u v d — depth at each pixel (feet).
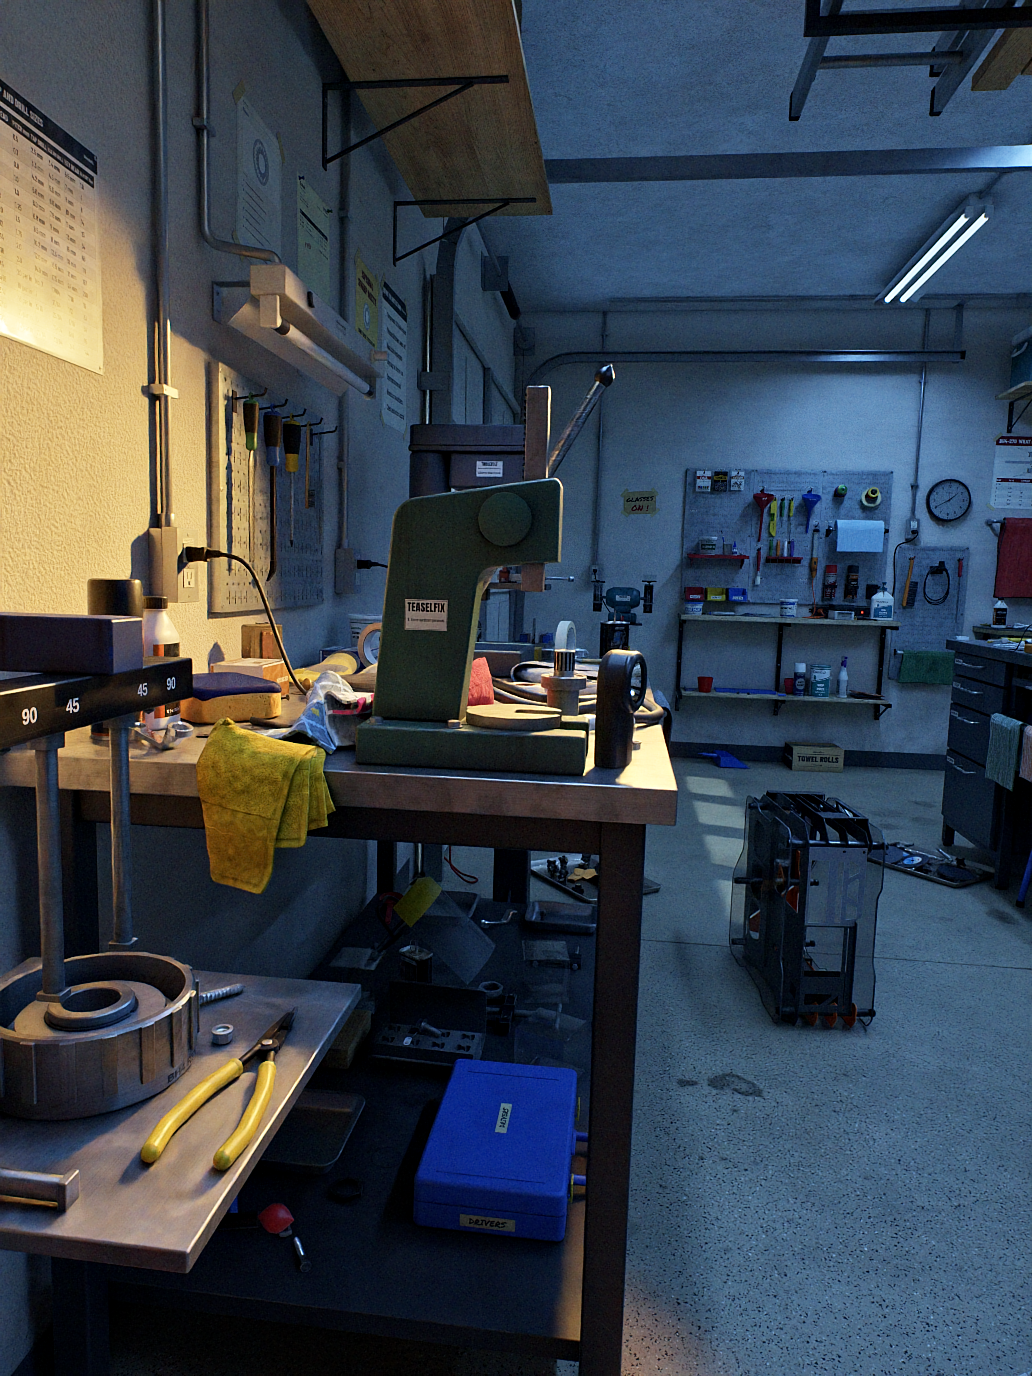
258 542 5.791
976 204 12.361
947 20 6.763
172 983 2.420
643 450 18.513
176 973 2.402
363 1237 4.230
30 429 3.634
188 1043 2.244
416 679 3.474
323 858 7.565
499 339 16.338
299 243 6.437
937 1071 6.943
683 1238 5.103
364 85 6.773
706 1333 4.462
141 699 2.294
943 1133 6.154
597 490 18.649
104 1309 3.905
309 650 7.012
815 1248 5.054
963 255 13.931
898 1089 6.679
